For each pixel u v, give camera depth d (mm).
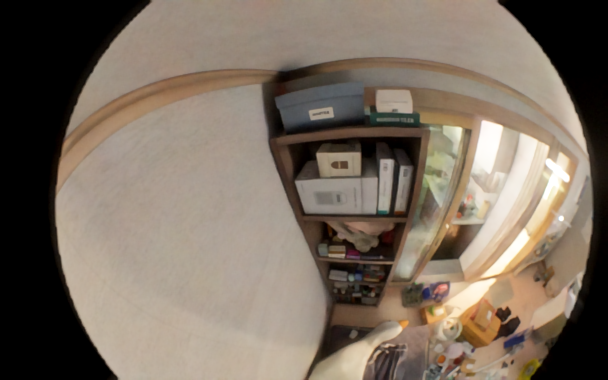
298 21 137
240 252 432
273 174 615
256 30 132
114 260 90
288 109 485
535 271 910
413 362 899
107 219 86
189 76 175
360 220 728
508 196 889
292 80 611
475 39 85
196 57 129
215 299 313
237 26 100
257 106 473
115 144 88
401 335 1169
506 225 912
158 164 190
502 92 318
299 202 761
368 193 640
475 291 1378
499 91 326
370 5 92
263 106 507
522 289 918
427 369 785
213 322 285
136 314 99
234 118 381
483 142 980
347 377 758
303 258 921
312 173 695
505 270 1279
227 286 364
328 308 1505
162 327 145
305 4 89
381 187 611
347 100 441
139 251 148
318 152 584
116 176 102
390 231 937
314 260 1121
